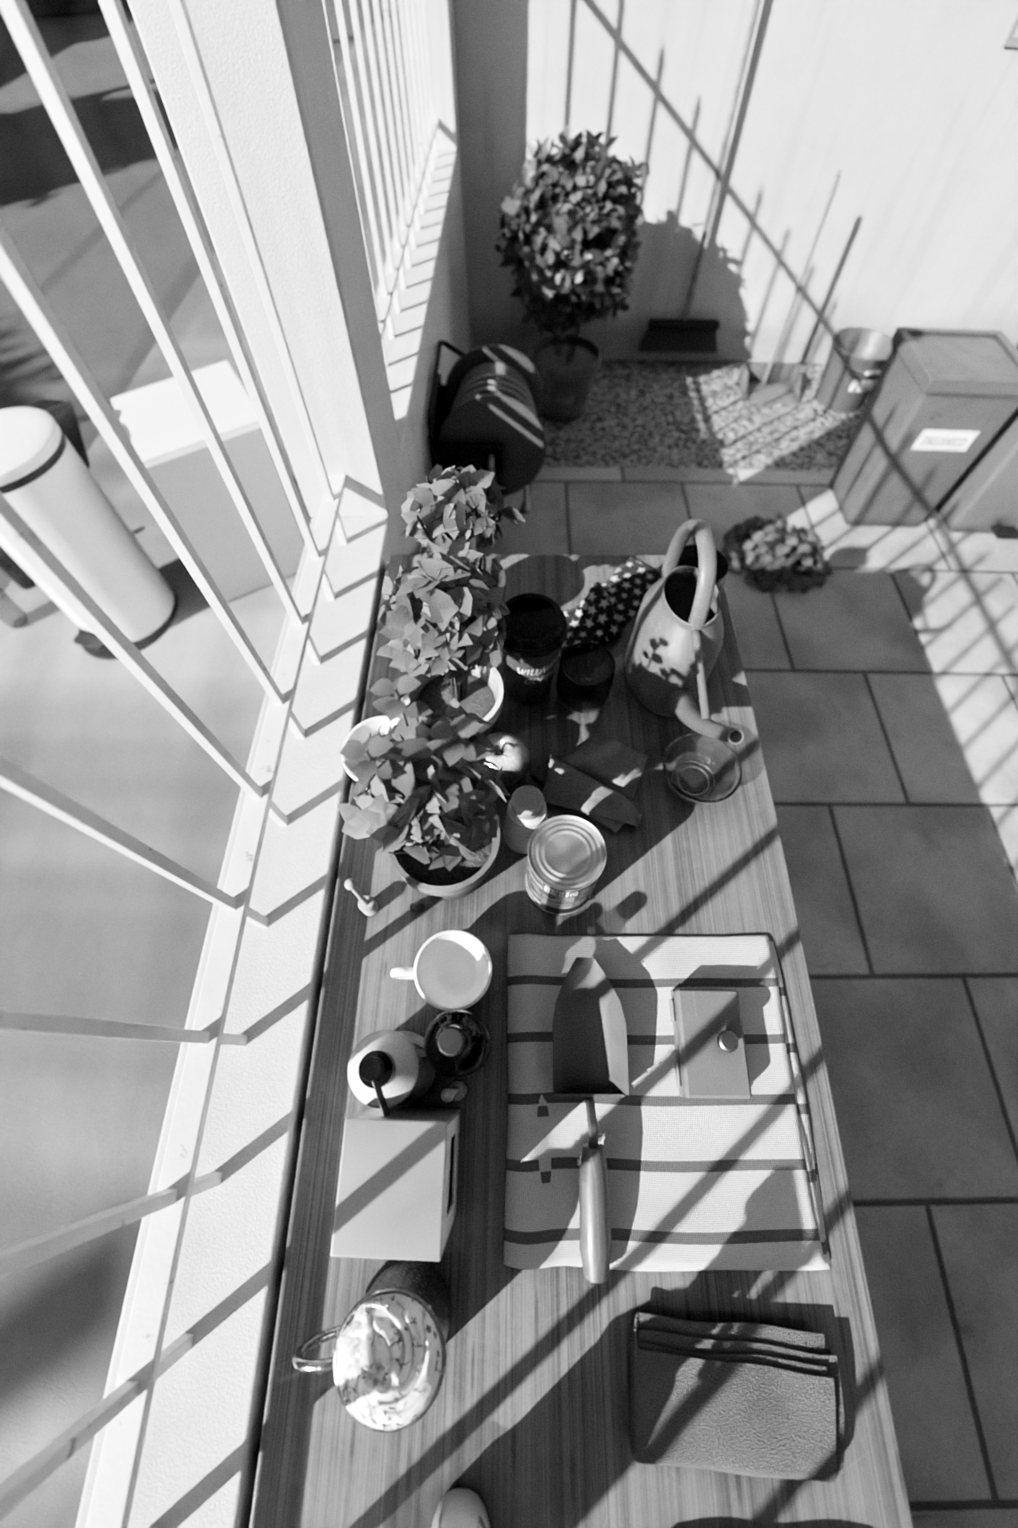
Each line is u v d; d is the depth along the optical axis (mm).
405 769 476
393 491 1072
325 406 865
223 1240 553
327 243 680
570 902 653
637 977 661
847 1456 471
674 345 2719
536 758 807
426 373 1440
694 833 751
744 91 1981
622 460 2454
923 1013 1409
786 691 1875
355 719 849
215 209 649
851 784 1713
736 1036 584
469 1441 481
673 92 1991
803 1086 607
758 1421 464
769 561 2095
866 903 1543
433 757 489
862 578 2111
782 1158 573
